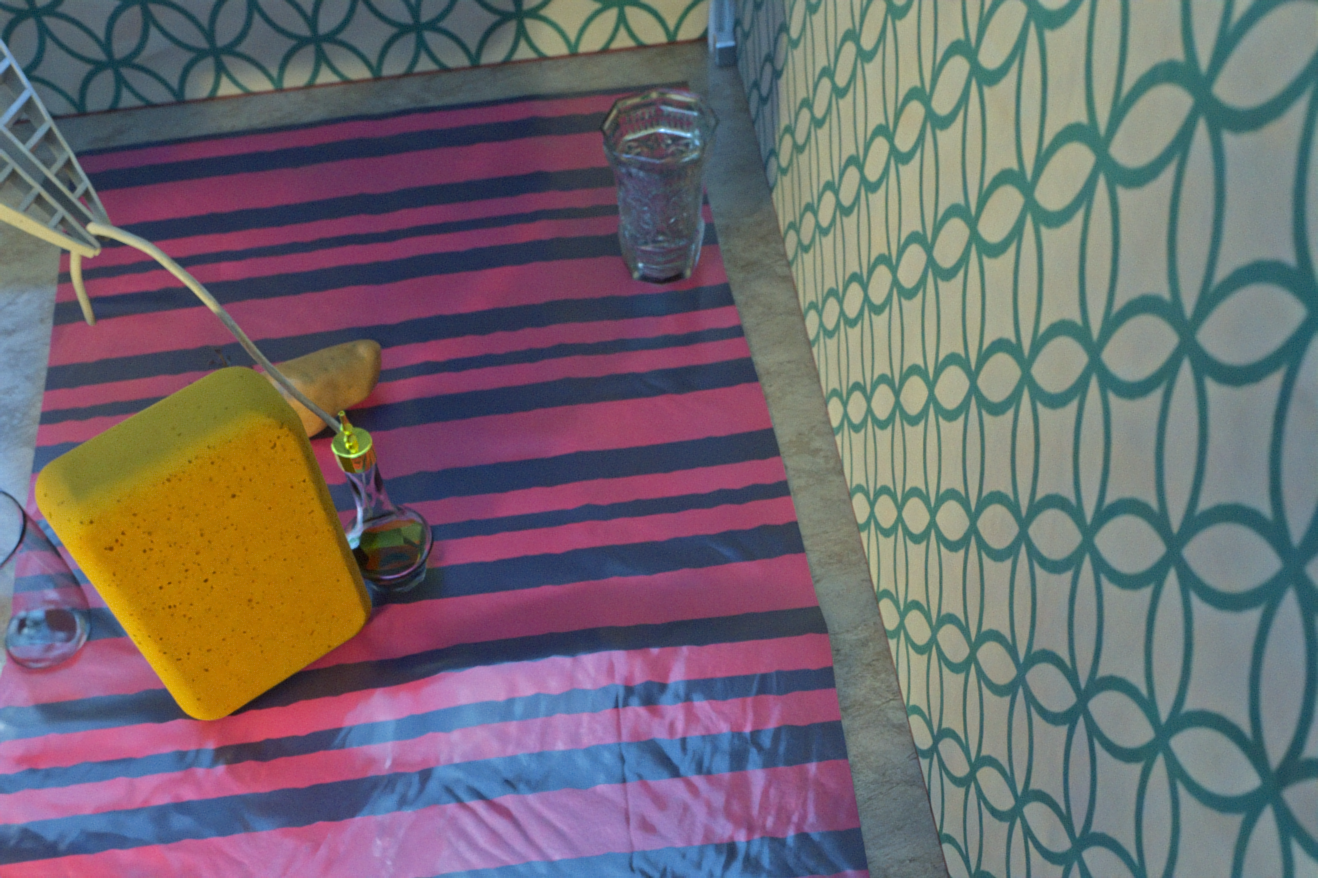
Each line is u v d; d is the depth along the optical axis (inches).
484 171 36.59
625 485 30.67
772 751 26.93
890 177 23.40
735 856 25.82
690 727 27.25
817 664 27.59
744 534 29.75
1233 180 11.98
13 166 21.63
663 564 29.46
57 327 34.47
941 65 19.83
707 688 27.43
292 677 28.48
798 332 32.84
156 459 21.71
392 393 32.57
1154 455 14.27
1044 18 15.78
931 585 23.99
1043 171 16.39
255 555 24.58
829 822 26.06
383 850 26.30
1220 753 13.58
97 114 38.96
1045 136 16.19
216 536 23.55
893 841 25.81
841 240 27.78
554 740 27.27
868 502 28.25
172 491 22.08
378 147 37.38
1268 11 11.10
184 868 26.39
